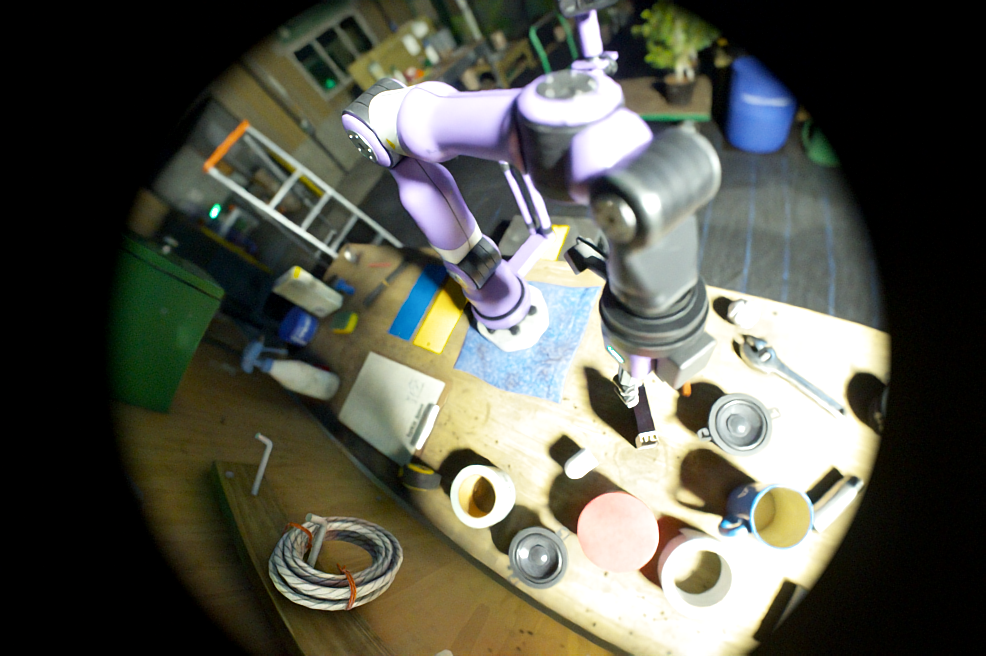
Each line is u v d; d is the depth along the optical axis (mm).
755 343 378
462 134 140
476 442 530
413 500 534
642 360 164
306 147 3716
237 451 379
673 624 291
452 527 481
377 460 609
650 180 84
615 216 99
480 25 5225
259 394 680
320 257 3272
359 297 900
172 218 2568
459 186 2522
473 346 620
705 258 1305
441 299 722
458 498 449
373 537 285
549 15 1451
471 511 450
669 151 84
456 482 462
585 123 93
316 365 836
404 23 3972
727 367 398
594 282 560
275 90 2975
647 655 284
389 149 198
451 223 314
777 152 1317
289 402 765
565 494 430
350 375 762
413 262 845
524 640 278
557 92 93
